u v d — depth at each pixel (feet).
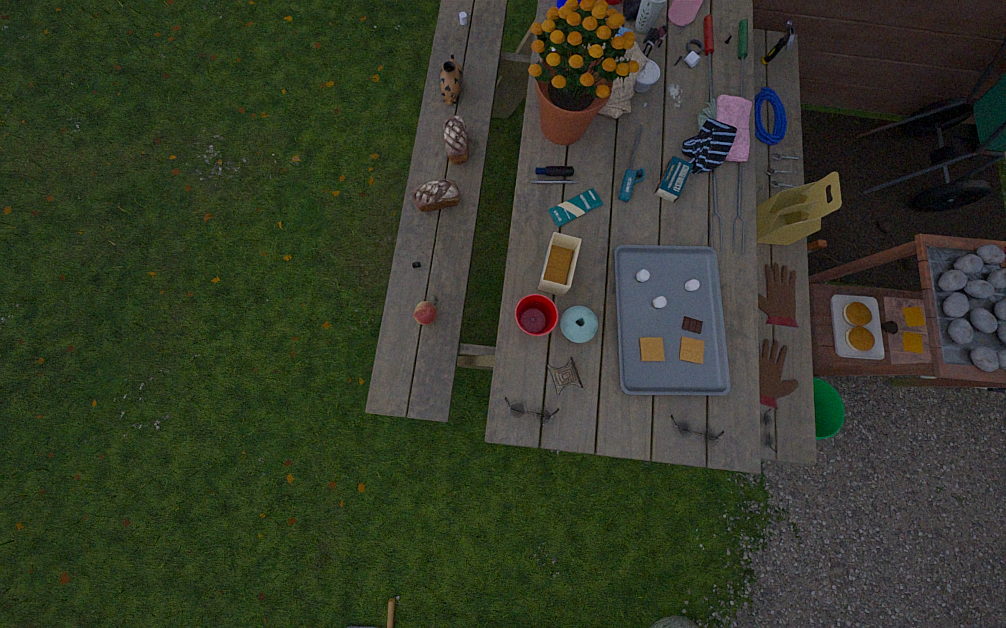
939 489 5.444
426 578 5.009
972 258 3.691
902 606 5.124
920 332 5.089
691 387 3.157
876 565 5.217
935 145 6.578
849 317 4.986
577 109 3.169
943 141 6.600
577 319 3.108
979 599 5.175
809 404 4.186
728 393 3.169
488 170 6.209
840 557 5.223
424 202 4.192
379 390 4.067
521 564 5.078
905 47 5.475
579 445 3.048
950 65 5.663
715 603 5.061
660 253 3.377
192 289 5.614
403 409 4.037
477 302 5.767
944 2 4.846
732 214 3.494
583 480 5.313
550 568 5.080
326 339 5.558
